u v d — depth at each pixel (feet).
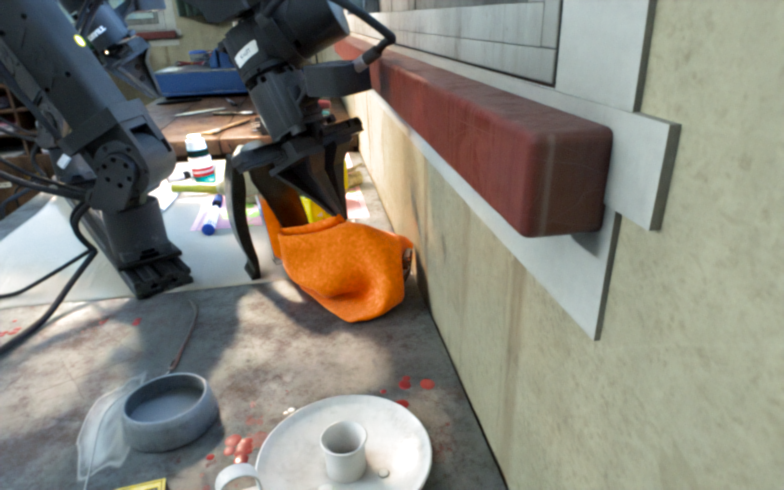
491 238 1.010
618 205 0.551
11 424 1.263
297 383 1.381
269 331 1.616
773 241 0.376
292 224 1.917
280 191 1.846
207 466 1.136
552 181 0.557
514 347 0.946
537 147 0.539
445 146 0.884
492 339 1.072
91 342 1.589
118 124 1.701
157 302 1.806
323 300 1.775
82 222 2.496
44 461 1.153
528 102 0.719
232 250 2.193
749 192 0.394
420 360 1.456
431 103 0.956
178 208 2.704
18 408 1.317
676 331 0.498
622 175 0.538
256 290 1.865
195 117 4.469
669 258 0.497
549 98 0.684
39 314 1.751
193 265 2.067
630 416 0.592
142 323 1.682
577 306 0.672
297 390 1.355
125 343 1.580
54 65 1.627
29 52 1.613
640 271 0.545
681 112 0.459
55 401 1.341
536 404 0.871
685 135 0.458
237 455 1.160
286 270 1.812
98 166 1.762
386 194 2.557
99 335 1.624
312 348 1.525
